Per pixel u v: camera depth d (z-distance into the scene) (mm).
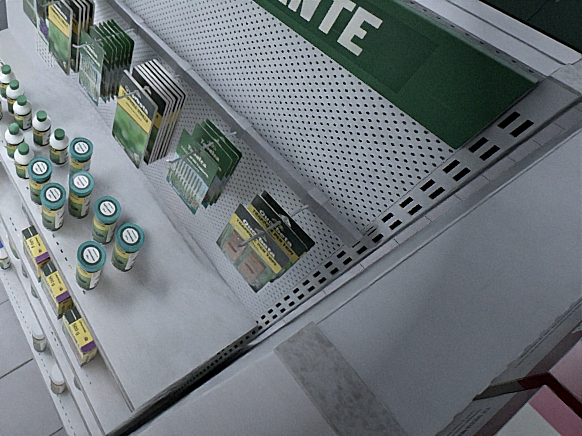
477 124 527
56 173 1426
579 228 304
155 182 1381
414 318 265
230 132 971
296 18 699
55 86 1681
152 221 1317
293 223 745
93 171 1432
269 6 739
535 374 465
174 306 1159
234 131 881
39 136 1438
